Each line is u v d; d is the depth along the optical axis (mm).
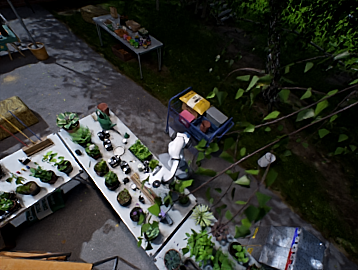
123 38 3515
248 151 3097
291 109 3981
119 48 4364
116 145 2039
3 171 1656
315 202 2689
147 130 3066
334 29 1342
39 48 3590
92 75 3733
